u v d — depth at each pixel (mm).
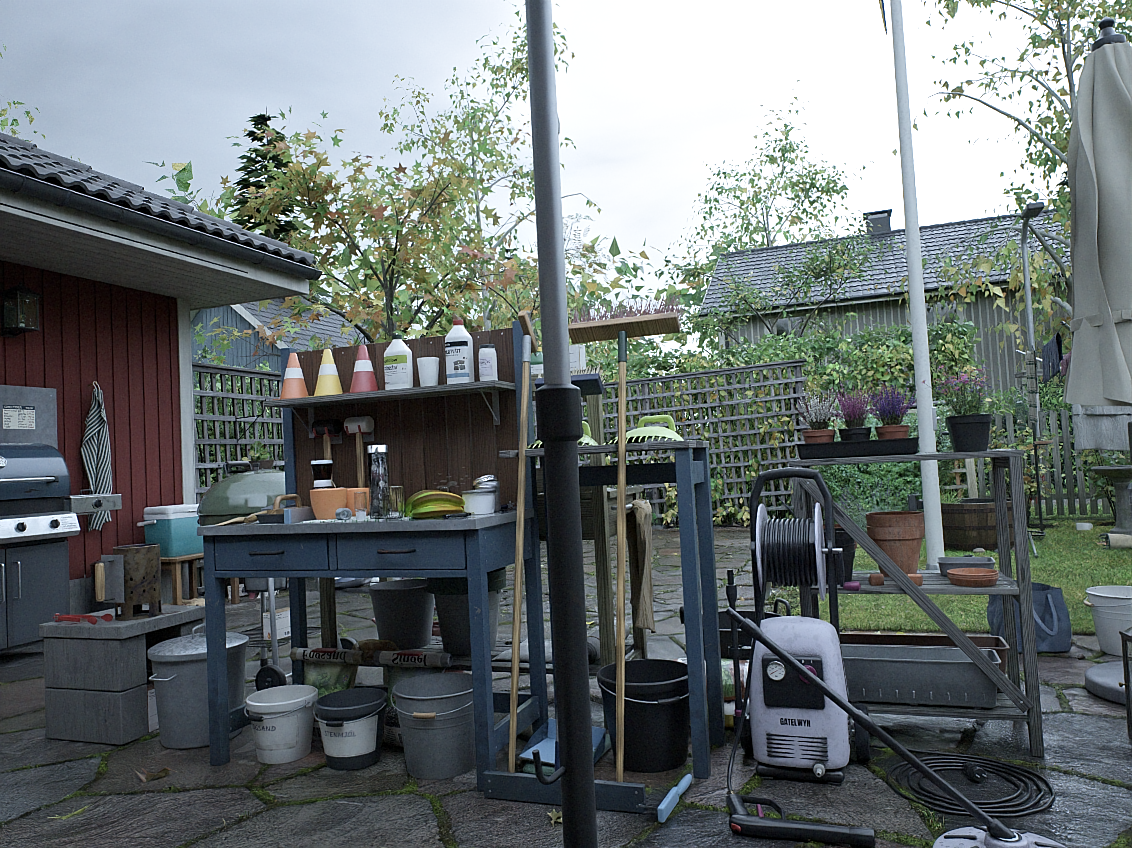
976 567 2728
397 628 3430
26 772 2779
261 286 6293
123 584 3099
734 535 9495
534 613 2832
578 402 920
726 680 2846
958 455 2551
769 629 2440
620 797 2223
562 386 909
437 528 2460
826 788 2312
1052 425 9384
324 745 2668
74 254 5163
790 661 1902
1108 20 3066
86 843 2203
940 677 2566
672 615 4907
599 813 2224
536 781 2307
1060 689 3095
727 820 2139
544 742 2673
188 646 2964
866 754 2444
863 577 2843
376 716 2677
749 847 1988
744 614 3463
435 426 2996
